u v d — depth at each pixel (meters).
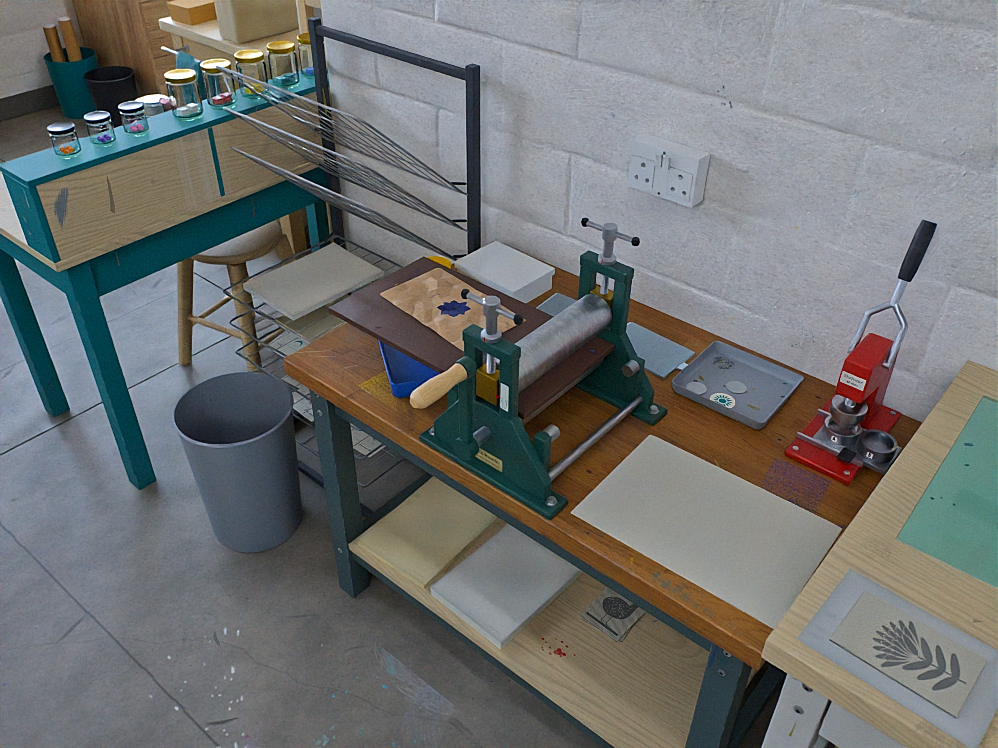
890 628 1.070
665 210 1.803
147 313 3.183
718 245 1.757
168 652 2.056
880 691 1.006
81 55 4.605
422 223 2.334
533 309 1.668
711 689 1.394
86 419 2.714
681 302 1.883
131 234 2.094
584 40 1.743
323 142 2.357
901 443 1.586
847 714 1.069
